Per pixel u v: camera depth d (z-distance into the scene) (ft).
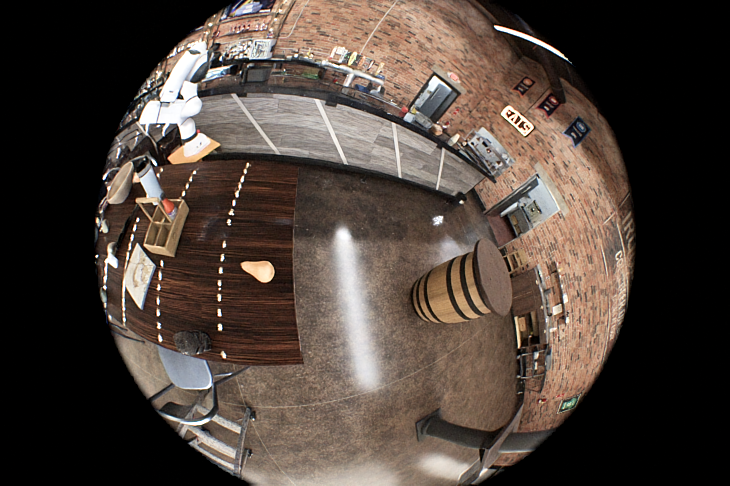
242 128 4.153
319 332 4.055
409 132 5.946
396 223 7.229
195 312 1.018
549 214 12.073
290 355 1.328
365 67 8.713
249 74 2.337
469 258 4.048
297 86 3.173
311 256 4.992
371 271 5.641
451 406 4.010
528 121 7.100
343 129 5.479
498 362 6.132
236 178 1.903
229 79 2.365
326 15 3.527
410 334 5.101
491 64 6.392
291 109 4.227
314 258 5.006
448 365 5.004
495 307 3.009
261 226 1.815
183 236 1.233
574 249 5.136
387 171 7.949
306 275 4.661
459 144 7.178
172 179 1.303
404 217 7.650
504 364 6.263
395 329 4.988
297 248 4.907
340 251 5.497
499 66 6.188
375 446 2.431
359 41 6.346
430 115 14.533
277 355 1.270
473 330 6.385
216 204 1.620
